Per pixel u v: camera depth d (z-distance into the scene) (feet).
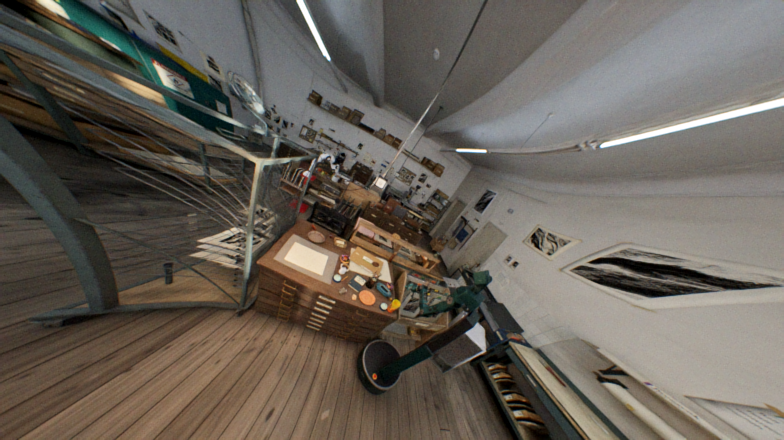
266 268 3.446
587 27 3.741
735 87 4.847
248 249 3.126
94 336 3.642
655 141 5.959
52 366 3.424
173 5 11.626
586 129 6.080
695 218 6.398
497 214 13.985
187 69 11.458
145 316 3.872
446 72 7.085
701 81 4.802
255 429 3.331
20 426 3.140
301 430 3.496
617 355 6.016
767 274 5.625
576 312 6.729
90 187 5.782
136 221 5.303
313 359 4.333
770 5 4.094
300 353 4.277
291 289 3.831
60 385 3.325
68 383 3.337
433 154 20.617
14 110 6.438
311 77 15.182
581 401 6.049
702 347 5.551
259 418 3.393
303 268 4.088
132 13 10.892
